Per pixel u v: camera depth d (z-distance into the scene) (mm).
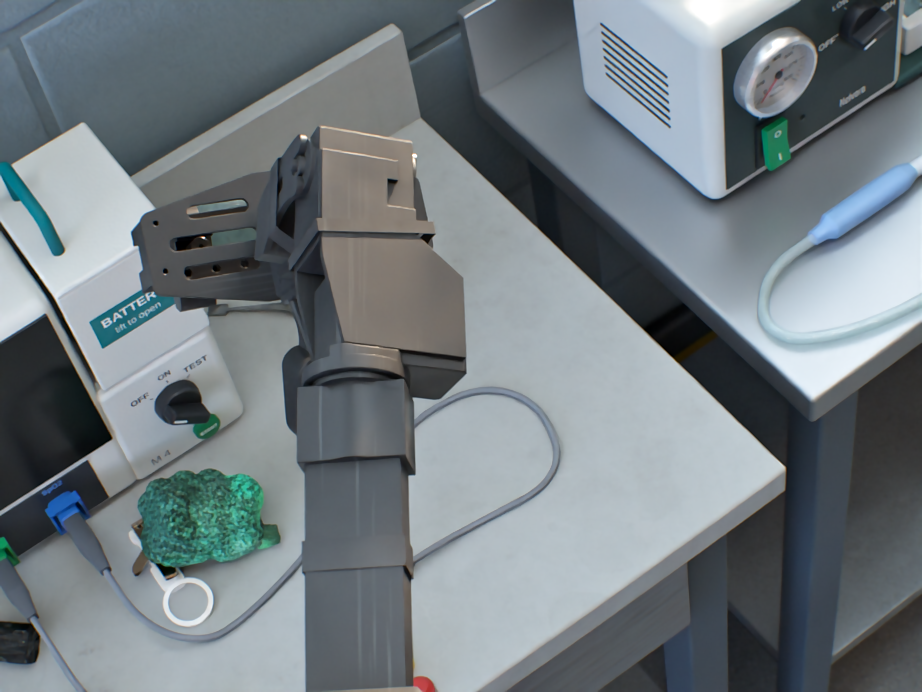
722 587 1322
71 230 1101
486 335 1281
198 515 1155
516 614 1139
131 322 1125
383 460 701
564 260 1313
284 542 1199
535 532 1175
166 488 1158
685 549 1160
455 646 1131
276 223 782
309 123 1352
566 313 1283
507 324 1284
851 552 1729
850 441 1342
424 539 1184
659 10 1208
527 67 1444
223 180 1336
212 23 1264
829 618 1580
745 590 1722
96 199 1114
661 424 1212
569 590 1144
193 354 1183
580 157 1374
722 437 1198
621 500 1180
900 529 1736
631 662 1274
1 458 1130
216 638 1155
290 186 761
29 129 1224
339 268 723
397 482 696
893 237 1281
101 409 1164
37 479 1165
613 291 1825
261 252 795
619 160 1366
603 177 1358
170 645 1162
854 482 1777
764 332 1246
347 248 728
